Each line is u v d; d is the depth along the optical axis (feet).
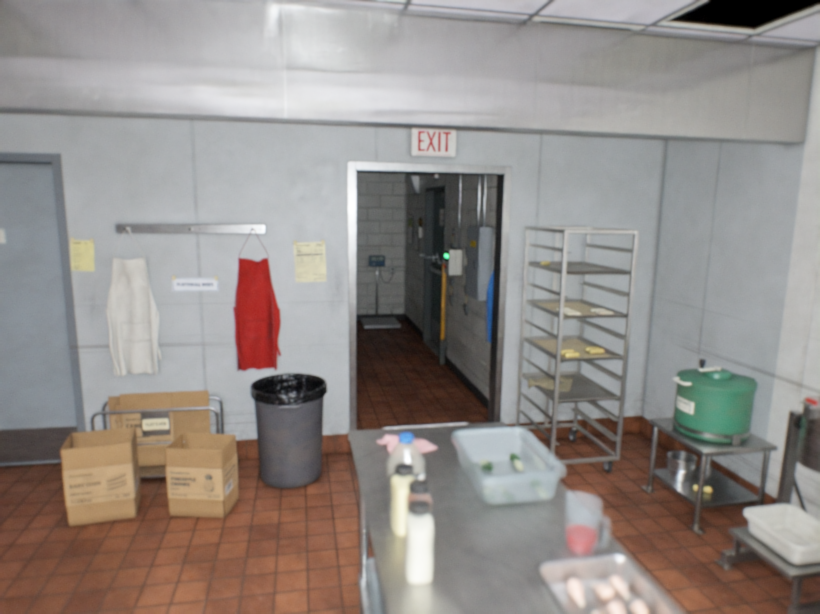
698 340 13.504
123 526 10.890
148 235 12.583
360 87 8.840
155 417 12.415
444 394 18.972
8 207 12.271
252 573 9.573
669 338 14.580
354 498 12.113
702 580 9.549
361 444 7.613
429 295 26.316
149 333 12.847
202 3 8.214
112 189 12.278
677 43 9.693
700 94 9.939
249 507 11.675
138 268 12.509
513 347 14.740
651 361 15.358
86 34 8.002
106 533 10.645
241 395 13.613
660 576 9.647
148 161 12.316
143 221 12.512
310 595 9.056
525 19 9.135
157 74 8.267
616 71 9.576
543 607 4.534
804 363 10.617
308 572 9.629
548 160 14.027
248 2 8.327
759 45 9.989
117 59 8.133
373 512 5.920
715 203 12.849
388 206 30.264
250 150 12.675
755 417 11.821
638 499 12.236
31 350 12.873
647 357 15.534
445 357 22.675
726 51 9.890
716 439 11.040
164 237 12.654
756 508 9.591
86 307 12.601
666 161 14.543
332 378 13.967
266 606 8.785
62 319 12.883
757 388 11.755
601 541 5.455
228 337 13.312
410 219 29.046
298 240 13.224
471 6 8.593
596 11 8.701
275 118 8.747
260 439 12.492
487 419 16.780
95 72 8.109
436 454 7.340
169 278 12.829
